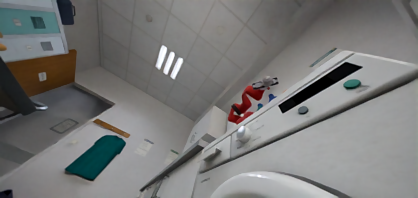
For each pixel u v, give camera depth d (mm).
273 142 240
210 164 395
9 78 444
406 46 551
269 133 253
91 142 1758
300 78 1016
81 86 2208
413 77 130
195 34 1906
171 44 2082
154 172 1966
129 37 2152
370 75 160
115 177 1662
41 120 2354
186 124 3045
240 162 286
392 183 105
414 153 104
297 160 181
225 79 2303
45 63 1499
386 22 685
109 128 1992
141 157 2000
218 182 313
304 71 1024
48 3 1142
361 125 143
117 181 1648
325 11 1273
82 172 1480
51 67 1602
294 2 1461
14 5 983
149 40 2115
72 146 1619
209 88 2508
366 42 717
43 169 1365
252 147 274
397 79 136
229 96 2250
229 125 1677
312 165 162
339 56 218
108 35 2207
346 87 174
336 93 184
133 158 1926
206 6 1655
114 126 2070
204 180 380
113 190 1571
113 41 2263
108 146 1789
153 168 1995
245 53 1938
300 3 1457
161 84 2697
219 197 219
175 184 630
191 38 1956
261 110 328
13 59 1157
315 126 187
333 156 149
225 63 2106
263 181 166
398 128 119
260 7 1551
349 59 197
